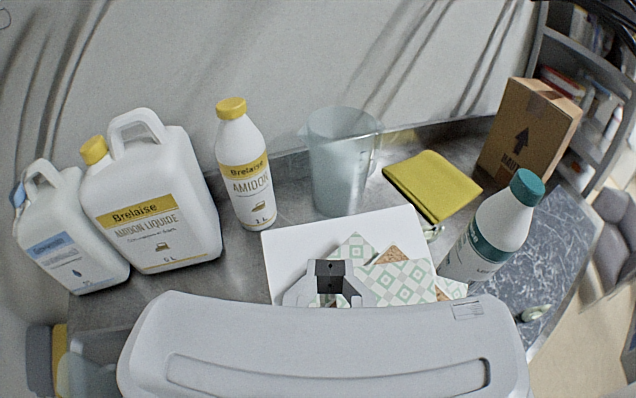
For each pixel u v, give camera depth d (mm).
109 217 262
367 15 386
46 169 204
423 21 426
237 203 414
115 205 256
